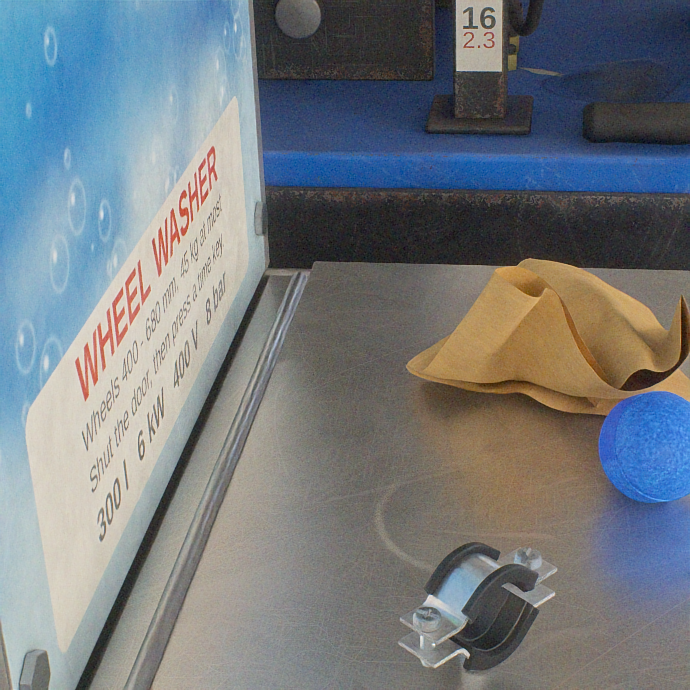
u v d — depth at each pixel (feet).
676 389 2.510
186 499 2.354
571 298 2.580
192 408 2.505
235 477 2.376
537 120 3.843
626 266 3.687
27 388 1.725
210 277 2.602
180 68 2.355
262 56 4.197
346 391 2.610
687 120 3.577
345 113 3.948
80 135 1.883
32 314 1.733
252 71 2.899
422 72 4.153
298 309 2.906
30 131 1.707
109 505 2.056
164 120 2.272
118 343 2.074
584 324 2.543
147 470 2.242
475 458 2.399
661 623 2.009
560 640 1.986
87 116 1.908
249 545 2.208
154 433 2.274
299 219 3.754
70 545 1.895
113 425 2.063
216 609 2.074
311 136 3.798
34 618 1.771
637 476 2.181
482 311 2.448
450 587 1.876
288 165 3.717
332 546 2.198
